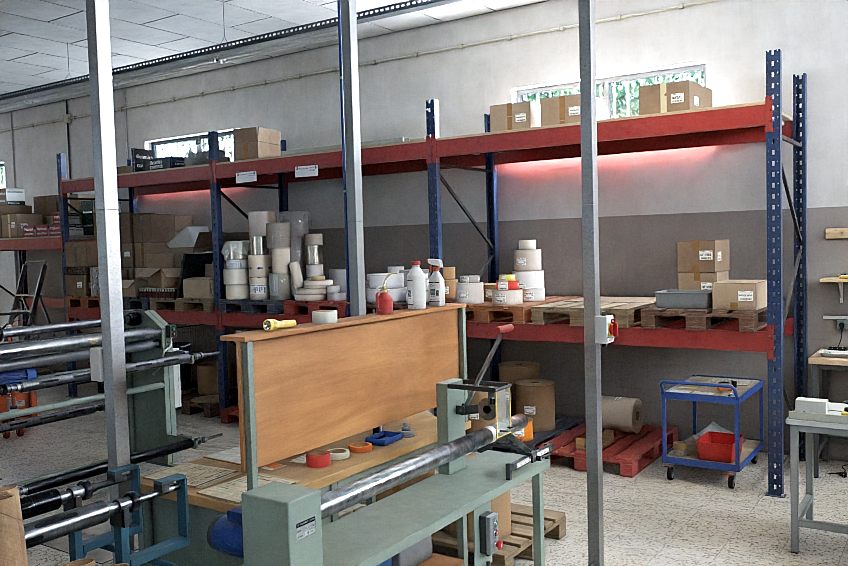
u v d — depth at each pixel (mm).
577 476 6285
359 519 3081
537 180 7839
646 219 7268
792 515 4656
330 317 3356
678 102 6251
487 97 8089
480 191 8196
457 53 8251
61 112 12083
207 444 7641
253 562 2513
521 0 7644
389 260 8879
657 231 7219
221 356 8754
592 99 3855
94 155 3117
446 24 8303
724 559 4605
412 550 4180
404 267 8773
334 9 7755
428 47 8439
